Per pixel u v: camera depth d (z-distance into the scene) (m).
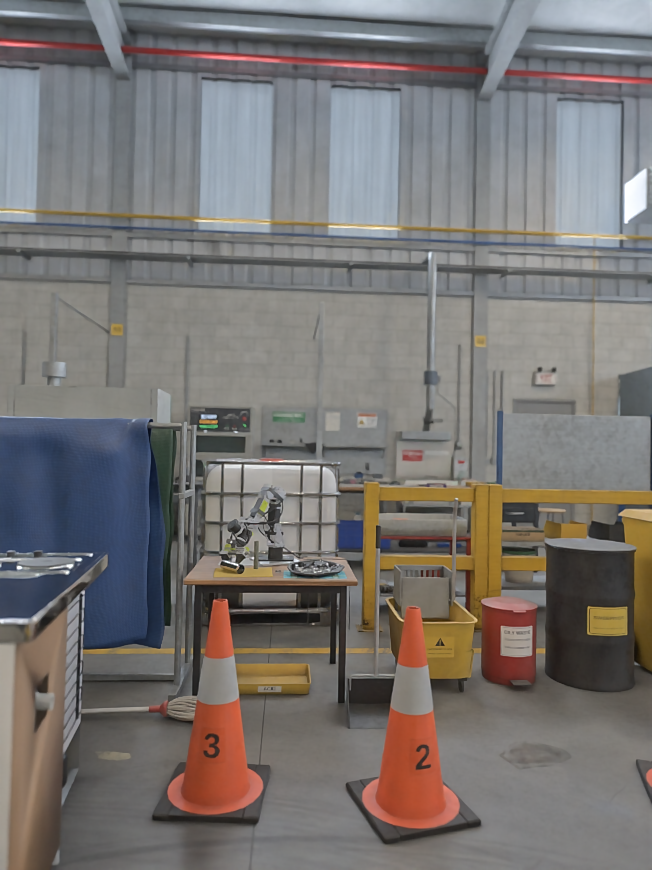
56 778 1.826
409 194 9.763
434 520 4.876
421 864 1.910
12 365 9.282
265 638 4.192
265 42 9.648
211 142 9.682
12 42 9.148
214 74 9.611
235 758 2.223
